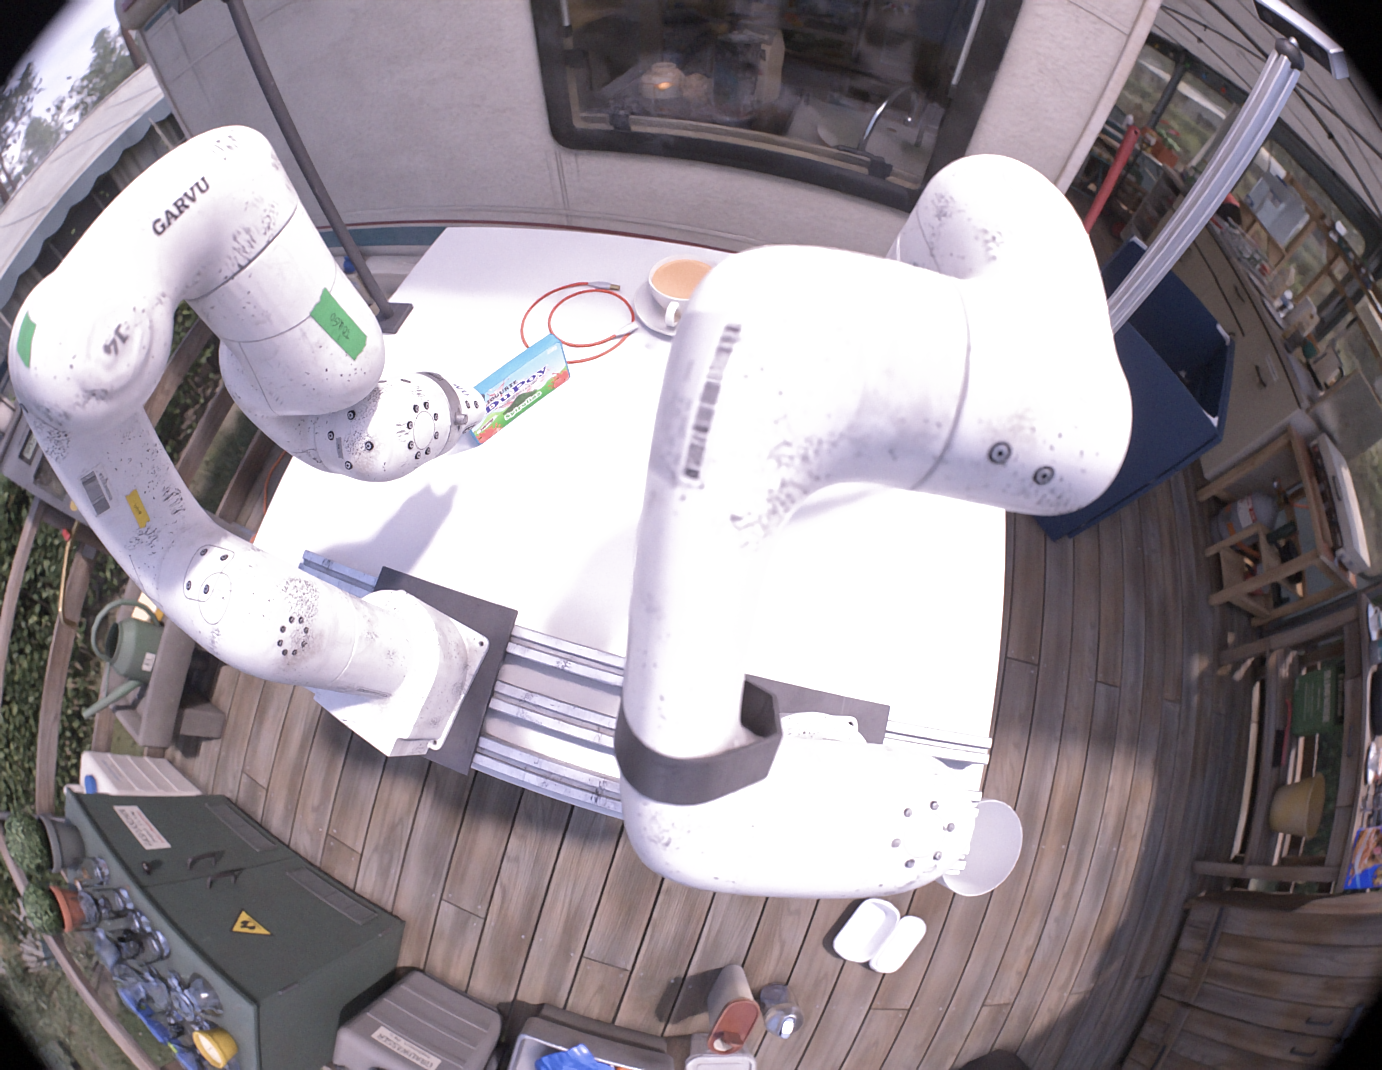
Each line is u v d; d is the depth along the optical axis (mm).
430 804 1241
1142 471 1067
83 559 800
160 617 1070
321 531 560
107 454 160
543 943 1116
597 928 1141
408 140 766
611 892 1181
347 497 577
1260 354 1136
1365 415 613
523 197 910
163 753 1178
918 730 468
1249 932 589
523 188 885
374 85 614
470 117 712
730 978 1023
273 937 672
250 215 131
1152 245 252
